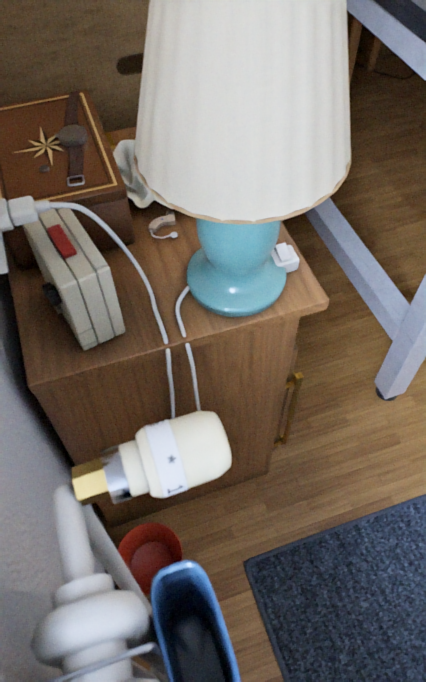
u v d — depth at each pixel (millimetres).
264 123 390
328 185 454
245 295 607
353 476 1081
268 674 890
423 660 893
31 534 497
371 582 964
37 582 471
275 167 415
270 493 1063
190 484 348
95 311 547
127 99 862
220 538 1016
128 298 635
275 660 901
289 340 691
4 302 698
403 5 747
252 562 986
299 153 415
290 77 373
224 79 372
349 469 1090
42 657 280
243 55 360
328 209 1212
